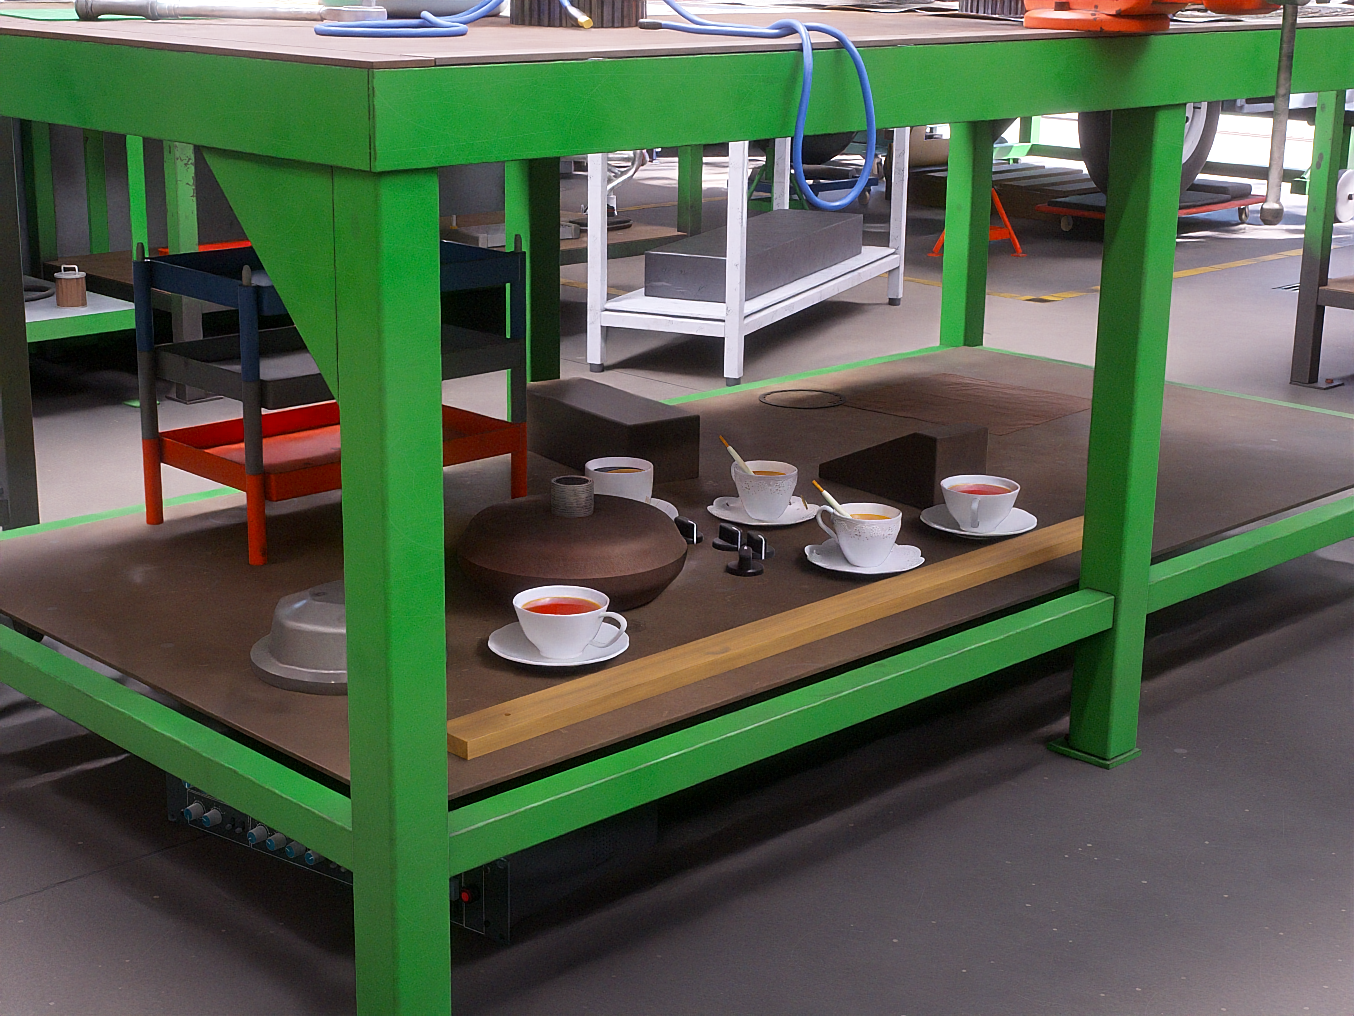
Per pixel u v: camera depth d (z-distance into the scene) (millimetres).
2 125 2633
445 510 2693
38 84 1878
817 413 3262
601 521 2318
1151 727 2588
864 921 2071
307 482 2463
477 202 5457
